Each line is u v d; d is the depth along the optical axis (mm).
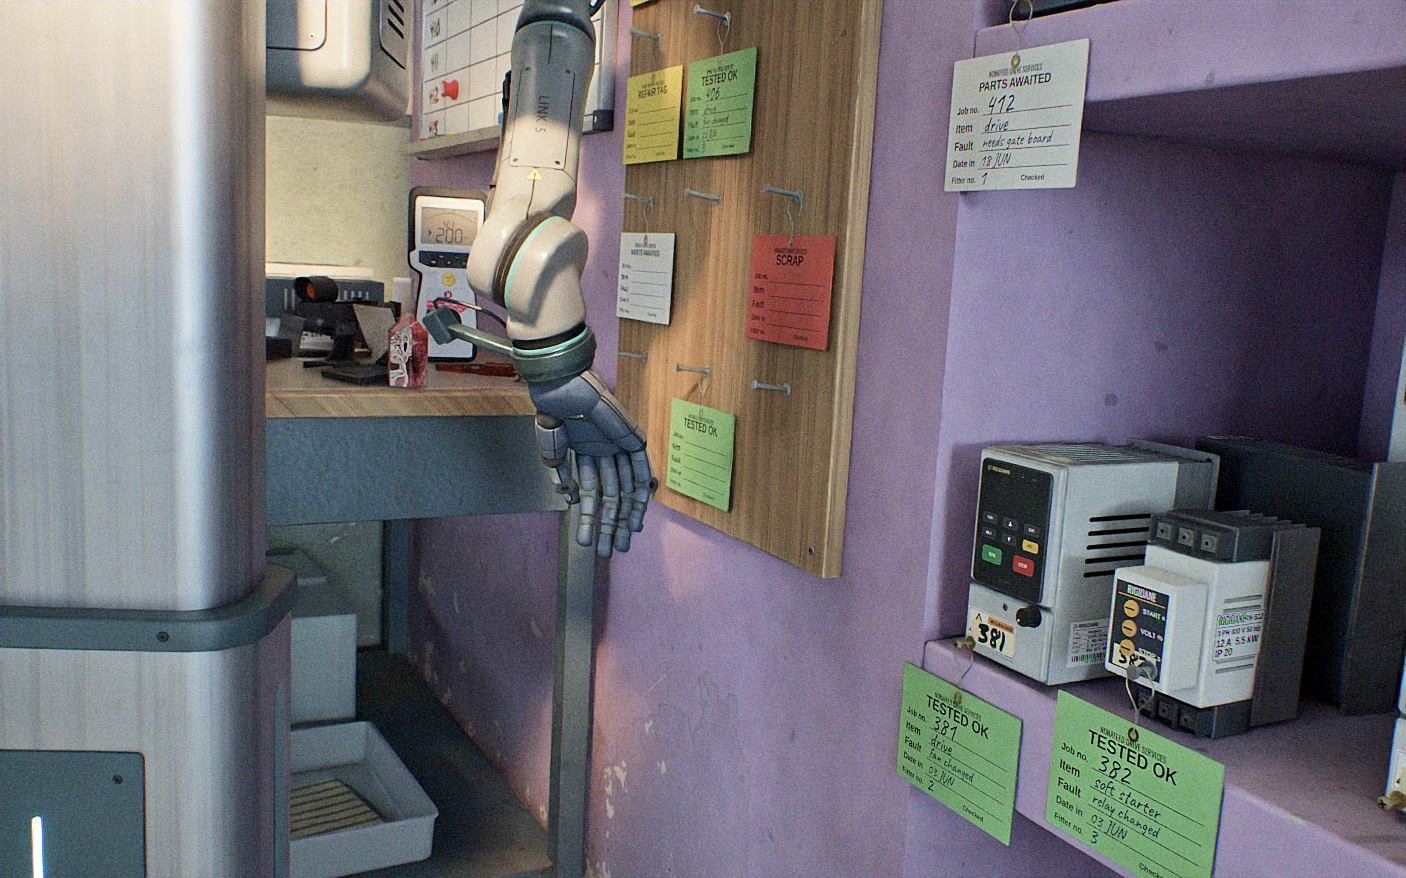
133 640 586
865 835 1008
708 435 1179
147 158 569
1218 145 979
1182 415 1031
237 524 617
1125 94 750
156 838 604
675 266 1246
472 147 1738
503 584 1813
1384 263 1120
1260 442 920
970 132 868
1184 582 740
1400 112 749
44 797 594
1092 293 961
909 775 948
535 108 949
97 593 598
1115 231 962
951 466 922
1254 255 1041
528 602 1718
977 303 909
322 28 673
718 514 1178
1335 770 724
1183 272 1004
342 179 2165
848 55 970
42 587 596
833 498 1011
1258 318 1056
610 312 1443
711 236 1177
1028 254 925
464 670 1998
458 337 940
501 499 1382
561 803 1474
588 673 1463
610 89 1413
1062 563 819
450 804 1639
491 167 1818
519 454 1383
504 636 1814
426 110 2070
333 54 677
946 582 938
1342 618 813
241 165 595
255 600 626
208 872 612
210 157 577
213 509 603
